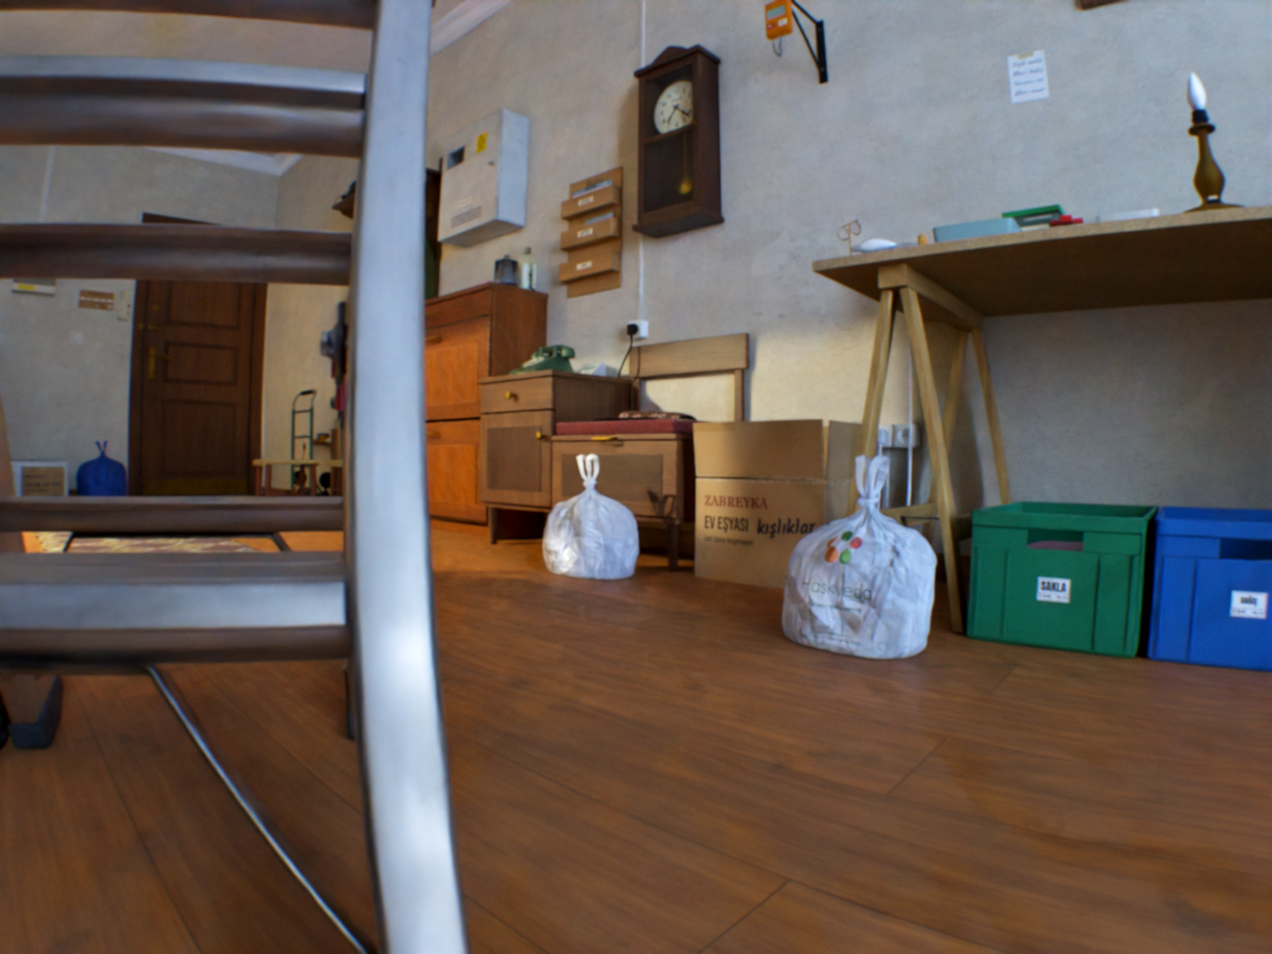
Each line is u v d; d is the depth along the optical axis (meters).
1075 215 1.645
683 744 0.806
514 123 3.092
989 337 1.823
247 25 3.399
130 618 0.207
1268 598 0.902
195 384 5.025
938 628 1.349
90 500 0.585
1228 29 1.322
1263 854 0.444
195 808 0.572
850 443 1.827
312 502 0.657
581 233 2.827
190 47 3.527
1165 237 1.033
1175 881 0.437
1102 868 0.476
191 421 5.009
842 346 2.132
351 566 0.238
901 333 2.001
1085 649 1.100
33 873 0.420
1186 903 0.407
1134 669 0.991
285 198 5.302
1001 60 1.745
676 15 2.555
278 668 1.030
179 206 4.841
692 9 2.501
